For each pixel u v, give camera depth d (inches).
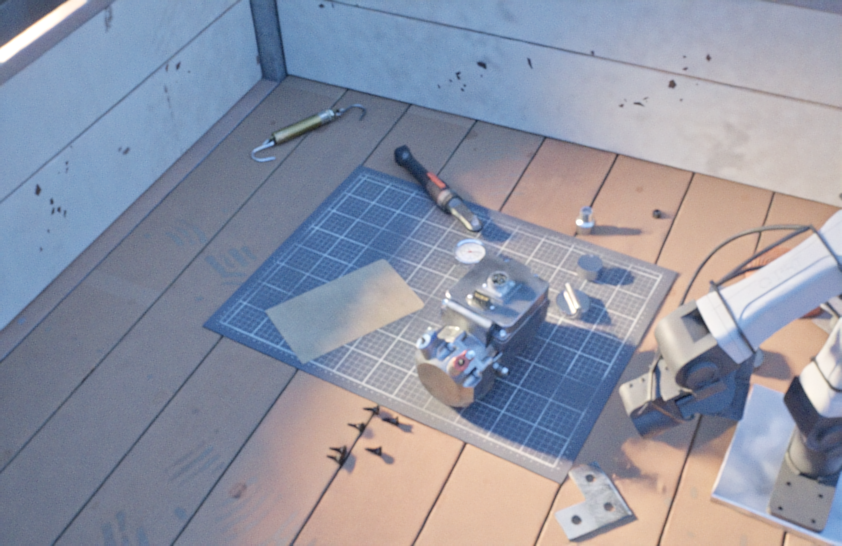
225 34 72.49
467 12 67.92
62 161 60.38
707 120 65.35
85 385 56.46
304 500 50.47
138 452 52.96
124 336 59.39
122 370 57.19
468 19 68.26
